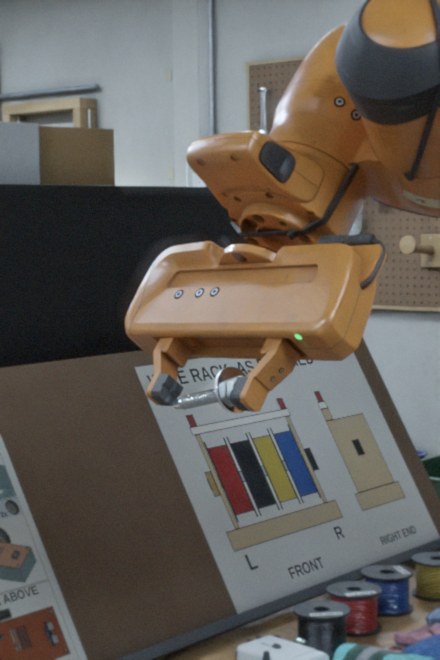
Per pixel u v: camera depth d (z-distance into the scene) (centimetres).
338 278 83.2
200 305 90.7
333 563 155.1
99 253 157.5
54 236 151.8
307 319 82.6
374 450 171.5
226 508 147.1
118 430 141.5
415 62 81.3
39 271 150.3
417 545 168.0
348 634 138.8
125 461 140.0
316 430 165.2
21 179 174.8
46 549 127.1
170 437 146.4
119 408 143.2
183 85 457.9
